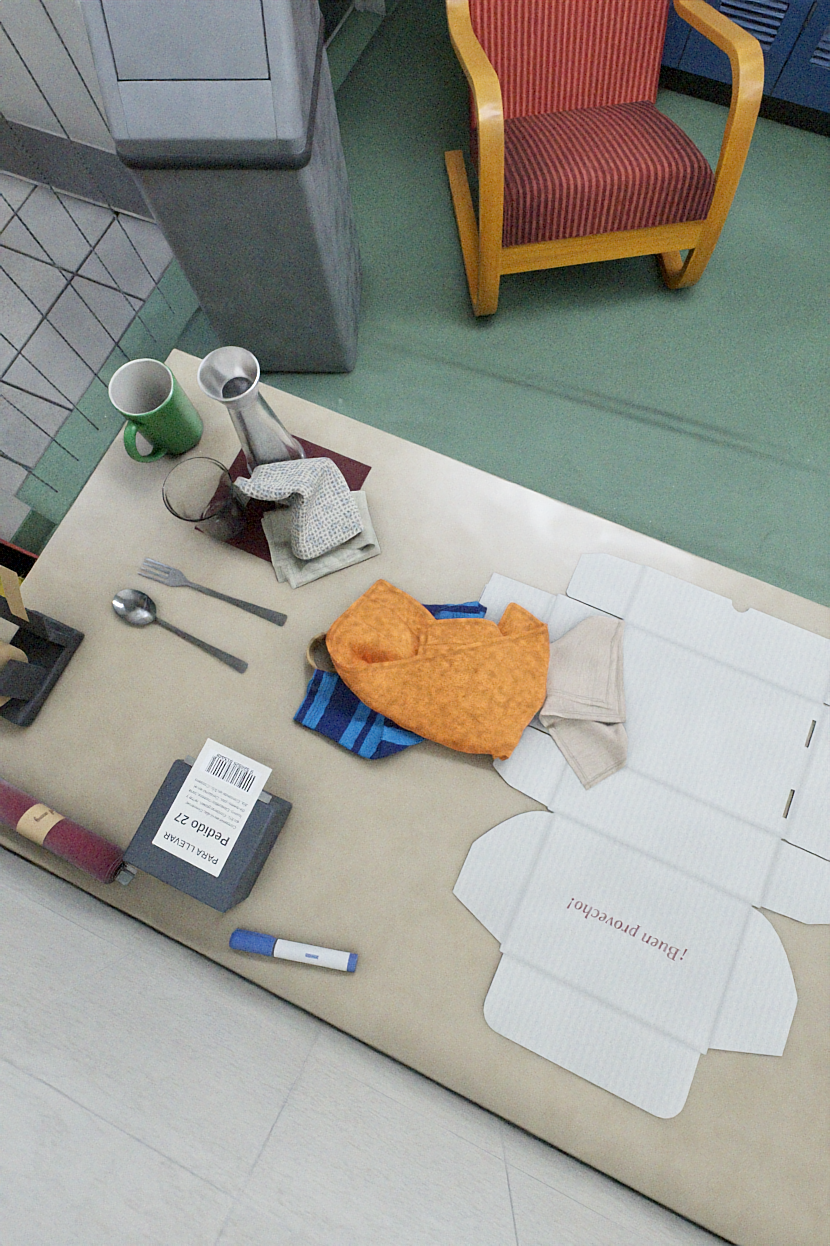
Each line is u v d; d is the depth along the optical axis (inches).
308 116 43.43
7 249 72.18
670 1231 21.79
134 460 28.98
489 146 51.10
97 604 29.37
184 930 25.66
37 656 28.00
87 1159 13.88
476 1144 21.53
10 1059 15.67
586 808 26.25
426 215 71.71
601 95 63.37
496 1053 24.19
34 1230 11.84
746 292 67.72
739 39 50.43
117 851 25.69
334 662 26.03
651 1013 24.26
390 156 74.09
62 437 65.84
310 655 27.69
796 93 69.05
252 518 30.19
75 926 23.45
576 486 62.56
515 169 55.55
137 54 39.57
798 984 24.46
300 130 41.83
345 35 79.32
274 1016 23.71
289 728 27.61
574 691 27.03
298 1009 25.12
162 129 41.73
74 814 26.97
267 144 42.13
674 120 74.11
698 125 73.80
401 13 80.00
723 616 28.15
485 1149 21.49
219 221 48.27
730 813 26.03
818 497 61.45
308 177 44.77
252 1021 22.64
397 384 66.19
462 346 67.12
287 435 28.56
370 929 25.44
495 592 28.78
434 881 25.83
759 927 24.90
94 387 67.28
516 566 29.19
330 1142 18.16
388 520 29.98
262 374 67.03
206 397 32.03
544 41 59.77
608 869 25.62
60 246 72.05
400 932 25.38
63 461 65.12
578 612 28.41
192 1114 16.71
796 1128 23.26
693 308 67.41
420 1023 24.53
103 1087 16.19
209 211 47.42
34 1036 16.85
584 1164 23.55
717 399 64.54
